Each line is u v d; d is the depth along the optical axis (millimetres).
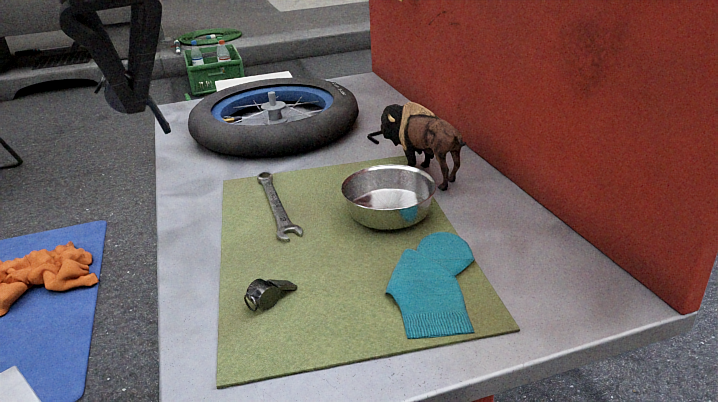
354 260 593
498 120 731
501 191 711
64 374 1320
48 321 1491
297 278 572
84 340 1418
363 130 913
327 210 688
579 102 569
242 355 481
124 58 3390
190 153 873
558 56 586
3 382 650
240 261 604
